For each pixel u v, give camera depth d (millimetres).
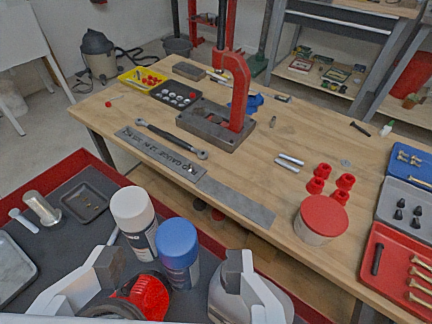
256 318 98
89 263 128
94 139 1130
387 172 779
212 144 882
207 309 427
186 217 1256
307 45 2638
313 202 618
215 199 724
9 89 1967
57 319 94
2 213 543
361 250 627
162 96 1087
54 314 102
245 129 878
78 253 515
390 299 537
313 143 900
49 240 533
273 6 2601
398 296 552
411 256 608
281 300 294
